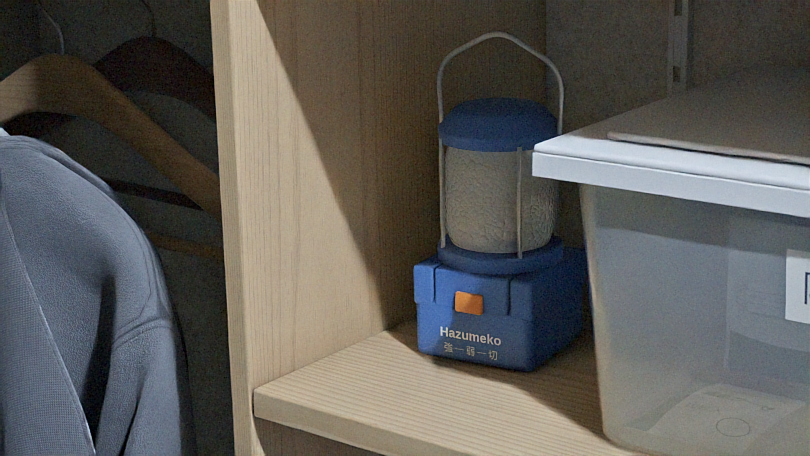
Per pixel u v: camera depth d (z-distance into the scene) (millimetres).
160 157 1260
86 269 1169
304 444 1103
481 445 951
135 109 1271
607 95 1249
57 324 1193
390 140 1128
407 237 1162
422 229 1175
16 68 1637
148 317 1125
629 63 1230
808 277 829
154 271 1132
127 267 1134
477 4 1187
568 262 1088
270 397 1038
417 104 1147
